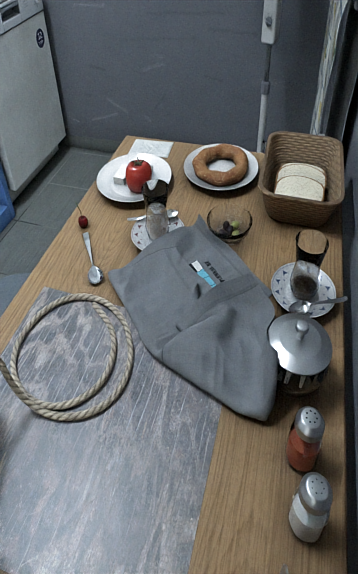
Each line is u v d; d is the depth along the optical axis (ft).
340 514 1.560
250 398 1.847
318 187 2.785
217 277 2.440
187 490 1.648
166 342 2.112
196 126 7.888
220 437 1.792
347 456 2.021
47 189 7.983
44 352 2.144
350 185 3.134
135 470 1.712
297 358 1.749
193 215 2.876
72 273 2.544
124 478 1.692
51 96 7.949
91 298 2.351
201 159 3.171
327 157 3.089
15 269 6.473
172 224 2.753
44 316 2.312
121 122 8.381
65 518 1.599
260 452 1.738
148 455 1.752
